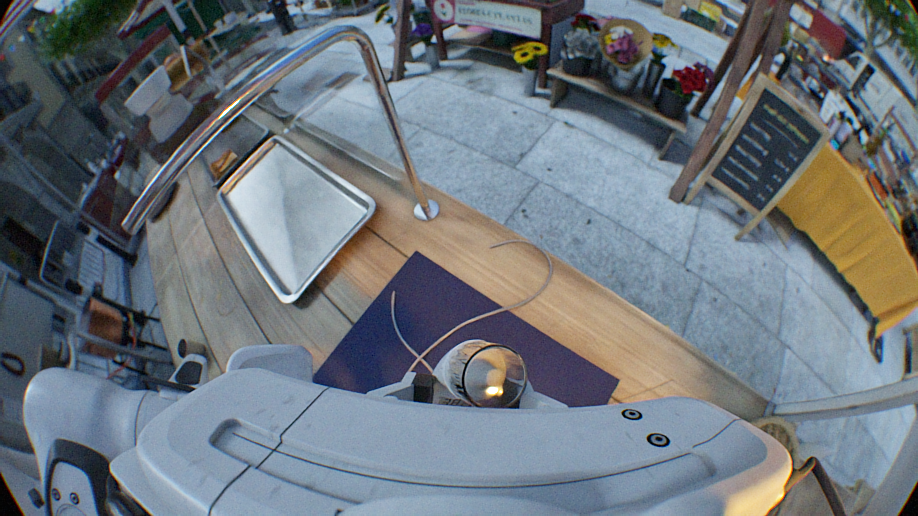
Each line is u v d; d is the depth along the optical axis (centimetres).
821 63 130.0
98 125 176.8
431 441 7.0
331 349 38.5
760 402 24.8
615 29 110.3
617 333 35.1
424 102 204.3
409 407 8.8
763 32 75.6
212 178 61.5
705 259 122.8
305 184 54.5
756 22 57.2
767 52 72.7
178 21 75.5
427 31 189.1
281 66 16.3
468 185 160.4
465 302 39.4
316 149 60.0
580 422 8.0
